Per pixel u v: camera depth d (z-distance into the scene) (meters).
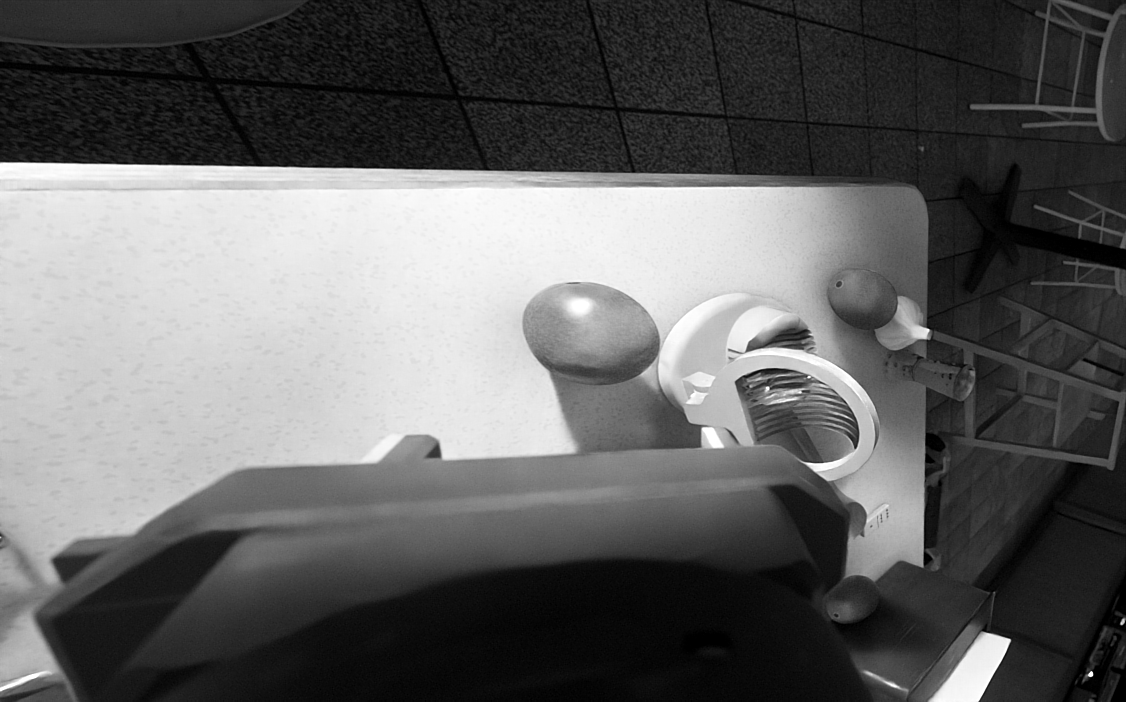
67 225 0.186
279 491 0.102
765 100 1.165
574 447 0.353
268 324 0.230
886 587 0.742
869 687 0.623
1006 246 2.218
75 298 0.192
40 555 0.201
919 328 0.576
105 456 0.206
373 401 0.265
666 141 1.017
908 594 0.737
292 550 0.093
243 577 0.086
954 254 1.996
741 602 0.087
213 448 0.228
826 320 0.517
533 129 0.844
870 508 0.686
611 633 0.068
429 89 0.737
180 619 0.078
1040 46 2.071
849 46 1.310
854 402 0.378
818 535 0.160
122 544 0.096
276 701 0.056
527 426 0.326
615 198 0.330
